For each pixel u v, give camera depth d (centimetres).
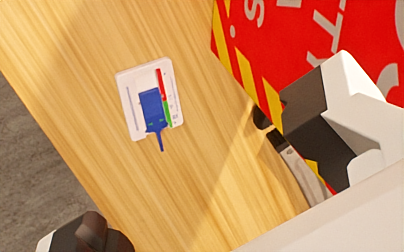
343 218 9.6
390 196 9.3
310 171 67.0
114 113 58.0
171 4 54.9
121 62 55.9
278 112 48.5
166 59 56.6
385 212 9.2
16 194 151.1
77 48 54.0
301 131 13.5
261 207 69.3
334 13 40.5
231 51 54.1
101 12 53.2
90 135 58.3
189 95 59.7
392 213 9.1
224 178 65.7
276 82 48.1
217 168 64.8
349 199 9.8
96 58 54.9
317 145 13.6
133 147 60.4
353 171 11.3
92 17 53.1
